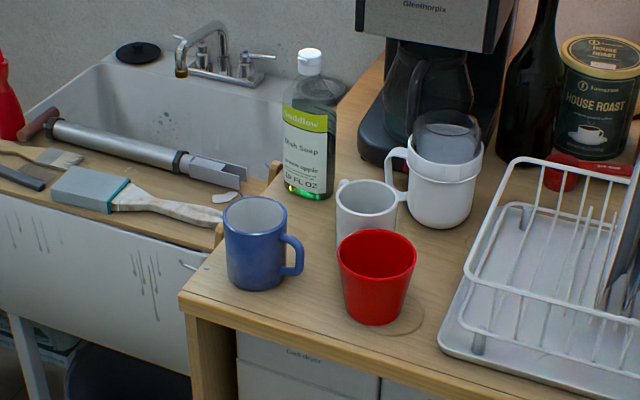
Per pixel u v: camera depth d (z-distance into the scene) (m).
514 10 1.390
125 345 1.699
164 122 2.000
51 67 2.231
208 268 1.193
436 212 1.239
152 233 1.482
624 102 1.368
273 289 1.163
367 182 1.200
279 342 1.121
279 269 1.153
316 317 1.122
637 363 1.065
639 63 1.358
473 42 1.231
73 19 2.117
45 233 1.589
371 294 1.065
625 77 1.337
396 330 1.106
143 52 2.000
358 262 1.136
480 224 1.284
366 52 1.846
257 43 1.943
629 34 1.608
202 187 1.585
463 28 1.224
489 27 1.211
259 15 1.902
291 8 1.861
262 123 1.893
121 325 1.665
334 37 1.857
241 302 1.142
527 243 1.246
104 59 1.995
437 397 1.152
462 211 1.248
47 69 2.241
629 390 1.031
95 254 1.566
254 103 1.876
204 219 1.481
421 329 1.109
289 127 1.268
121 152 1.627
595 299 1.051
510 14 1.377
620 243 0.974
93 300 1.653
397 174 1.383
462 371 1.053
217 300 1.145
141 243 1.495
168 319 1.593
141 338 1.663
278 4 1.868
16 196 1.565
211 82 1.919
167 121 1.995
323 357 1.103
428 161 1.192
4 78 1.629
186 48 1.736
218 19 1.950
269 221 1.180
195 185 1.589
